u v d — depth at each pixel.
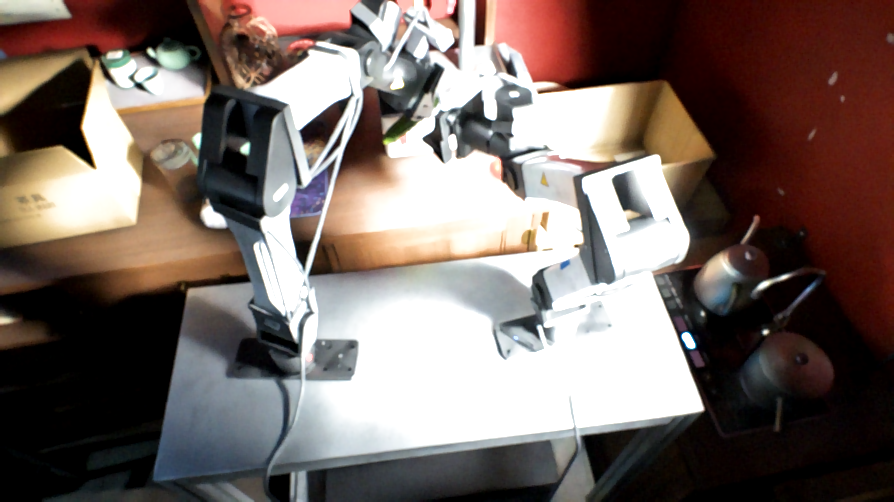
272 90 0.638
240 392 0.894
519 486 1.439
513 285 1.012
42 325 1.218
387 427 0.862
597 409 0.878
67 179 0.988
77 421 1.663
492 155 0.885
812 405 1.073
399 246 1.184
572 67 1.753
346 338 0.950
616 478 1.228
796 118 1.255
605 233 0.586
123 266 1.053
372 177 1.186
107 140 1.059
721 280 1.130
